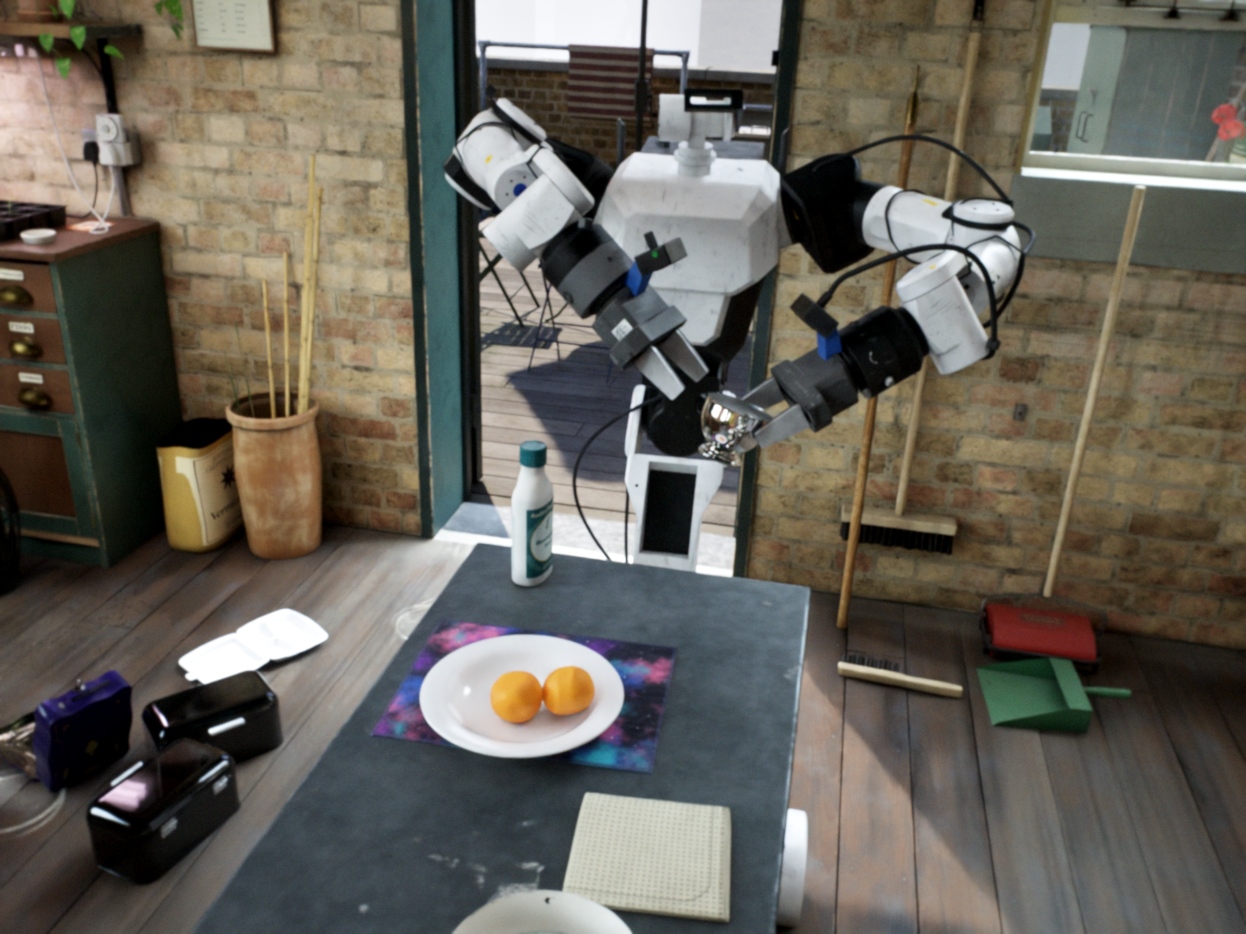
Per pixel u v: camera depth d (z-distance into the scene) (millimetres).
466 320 3283
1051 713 2503
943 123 2530
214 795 2094
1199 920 2008
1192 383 2637
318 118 2845
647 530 1834
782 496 2980
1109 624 2922
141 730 2392
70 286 2742
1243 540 2757
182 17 2710
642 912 972
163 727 2198
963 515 2892
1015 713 2574
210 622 2803
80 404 2833
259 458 2976
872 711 2562
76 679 2554
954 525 2843
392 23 2711
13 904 1933
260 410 3126
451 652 1340
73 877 1996
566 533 3333
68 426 2867
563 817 1083
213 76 2862
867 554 2996
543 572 1501
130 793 2014
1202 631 2873
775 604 1481
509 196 1290
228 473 3154
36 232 2787
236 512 3217
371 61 2757
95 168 2967
